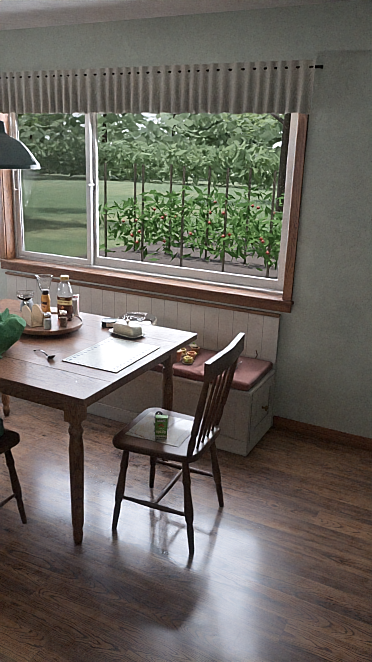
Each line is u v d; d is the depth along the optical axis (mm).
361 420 3426
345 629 2131
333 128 3093
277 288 3606
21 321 2677
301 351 3494
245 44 3197
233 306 3620
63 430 3569
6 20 3615
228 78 3222
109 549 2516
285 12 3060
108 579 2340
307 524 2734
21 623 2108
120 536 2604
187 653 2005
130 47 3518
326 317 3369
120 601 2227
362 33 2917
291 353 3527
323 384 3481
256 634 2095
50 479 3035
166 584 2323
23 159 2647
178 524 2702
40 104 3858
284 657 2003
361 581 2376
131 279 3893
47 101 3823
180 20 3333
